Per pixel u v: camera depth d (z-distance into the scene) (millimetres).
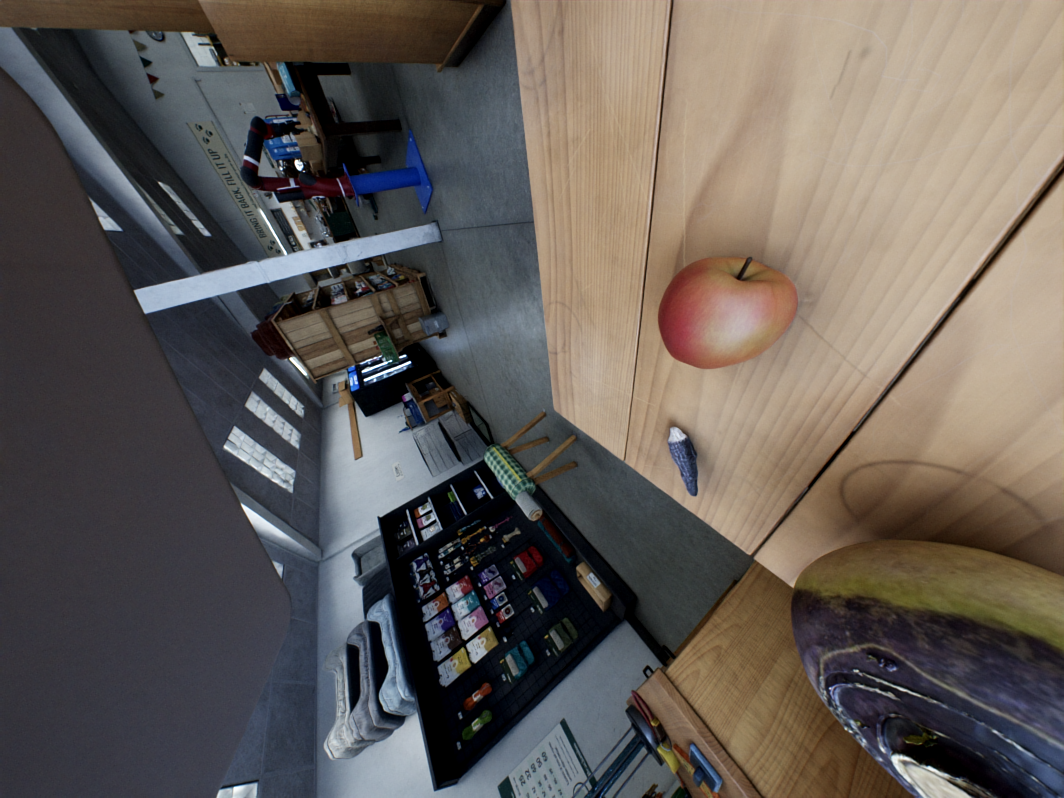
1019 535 120
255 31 923
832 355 151
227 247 7521
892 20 96
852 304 136
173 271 4499
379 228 5573
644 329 254
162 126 6645
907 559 111
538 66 226
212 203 7648
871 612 107
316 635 2994
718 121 149
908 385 131
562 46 202
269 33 946
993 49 84
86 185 3696
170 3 757
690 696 624
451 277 3049
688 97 155
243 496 2917
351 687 2234
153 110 6475
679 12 142
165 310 3793
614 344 295
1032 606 84
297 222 8674
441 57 1313
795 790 500
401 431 5753
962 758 85
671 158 176
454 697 2424
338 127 2232
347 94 3458
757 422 202
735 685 625
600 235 250
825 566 133
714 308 137
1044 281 93
